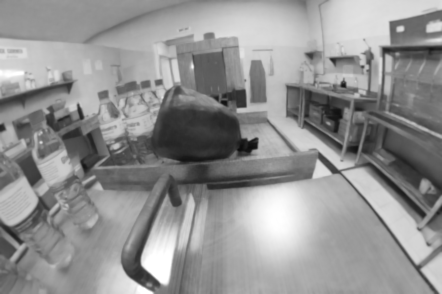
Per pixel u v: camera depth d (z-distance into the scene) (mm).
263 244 183
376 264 100
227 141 309
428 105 597
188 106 264
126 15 2258
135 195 298
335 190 247
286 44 2799
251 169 308
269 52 2861
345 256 132
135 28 2605
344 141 1512
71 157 1485
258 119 657
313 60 2808
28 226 81
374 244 126
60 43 1196
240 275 147
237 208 251
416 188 637
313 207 224
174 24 2637
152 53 2901
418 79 558
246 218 229
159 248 132
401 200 800
